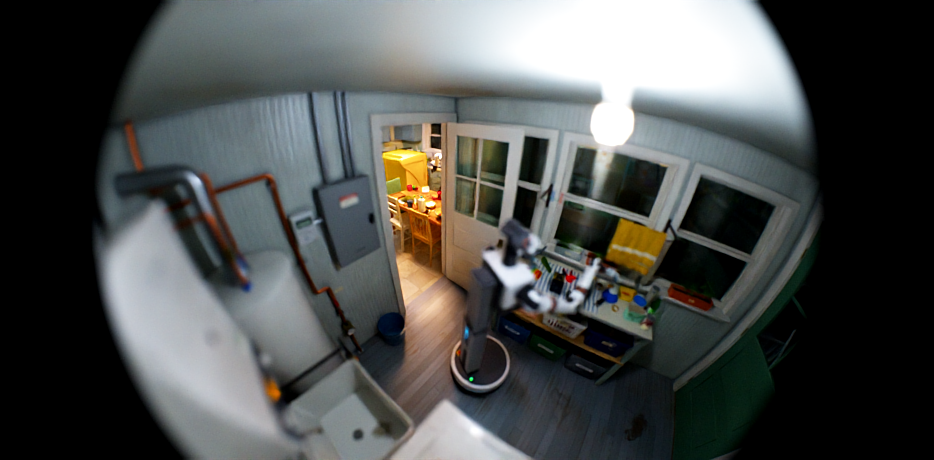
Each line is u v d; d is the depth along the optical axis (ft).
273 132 2.833
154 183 1.098
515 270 3.462
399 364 5.702
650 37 0.647
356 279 5.328
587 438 3.562
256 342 1.985
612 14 0.583
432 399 4.818
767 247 2.212
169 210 1.657
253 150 2.651
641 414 3.728
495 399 4.843
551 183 5.420
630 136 3.801
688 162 3.116
